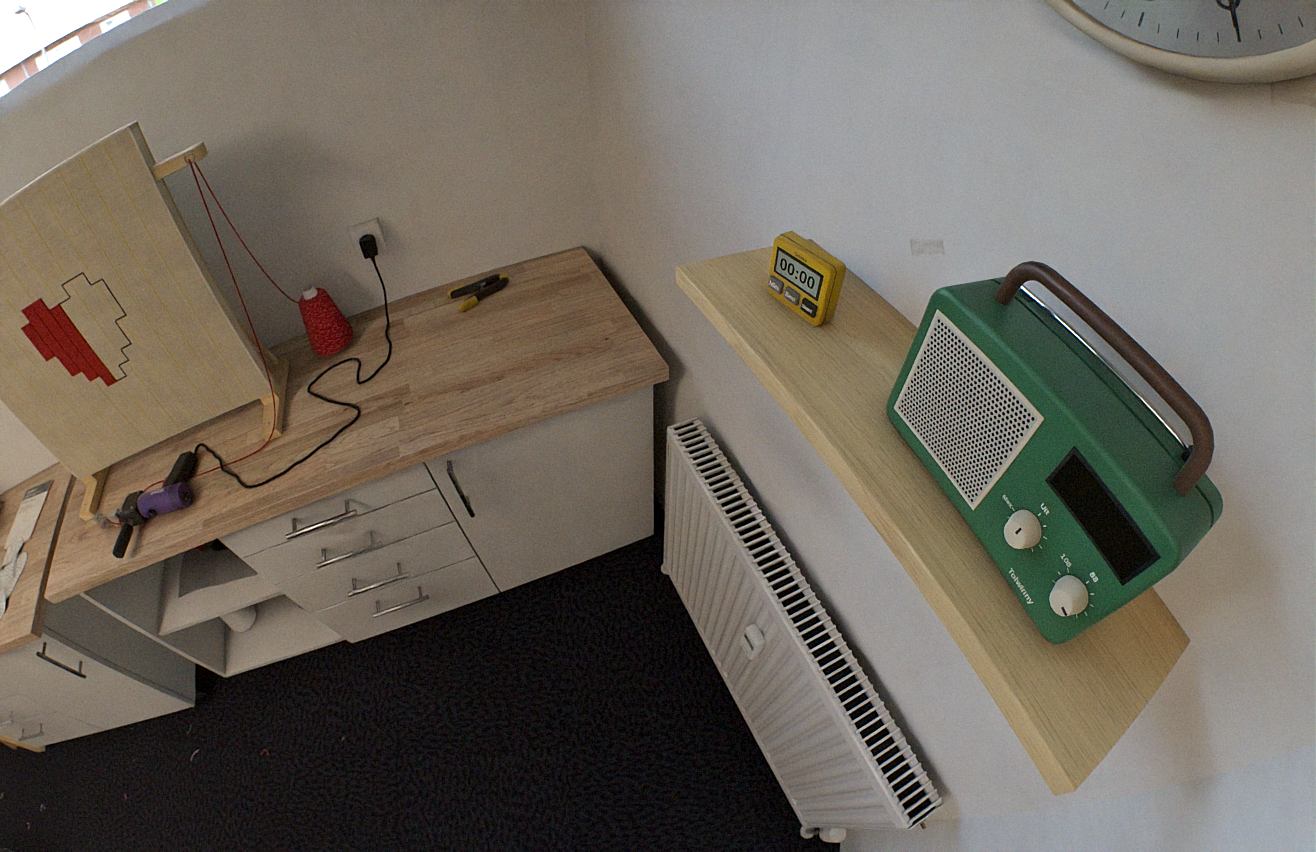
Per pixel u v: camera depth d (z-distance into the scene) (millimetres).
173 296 704
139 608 958
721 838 1123
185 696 1145
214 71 646
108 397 739
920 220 414
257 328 1086
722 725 1320
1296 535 169
